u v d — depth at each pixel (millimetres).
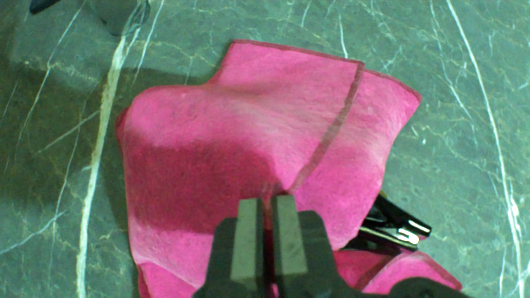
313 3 222
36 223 182
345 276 124
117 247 172
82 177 191
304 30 213
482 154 170
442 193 165
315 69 192
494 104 180
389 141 153
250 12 225
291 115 139
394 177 171
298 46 209
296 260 72
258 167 105
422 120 181
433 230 159
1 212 189
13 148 208
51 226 181
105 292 163
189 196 121
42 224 182
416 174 170
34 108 219
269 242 92
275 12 222
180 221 124
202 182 117
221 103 131
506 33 201
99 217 180
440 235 157
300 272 68
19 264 173
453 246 154
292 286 63
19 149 206
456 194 164
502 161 167
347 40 207
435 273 147
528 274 140
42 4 264
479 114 179
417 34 205
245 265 72
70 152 199
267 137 113
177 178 122
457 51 197
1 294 165
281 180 100
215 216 118
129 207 138
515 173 163
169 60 216
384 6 216
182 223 124
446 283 145
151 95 138
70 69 227
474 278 146
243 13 225
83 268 169
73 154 198
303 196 120
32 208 187
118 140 153
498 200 159
